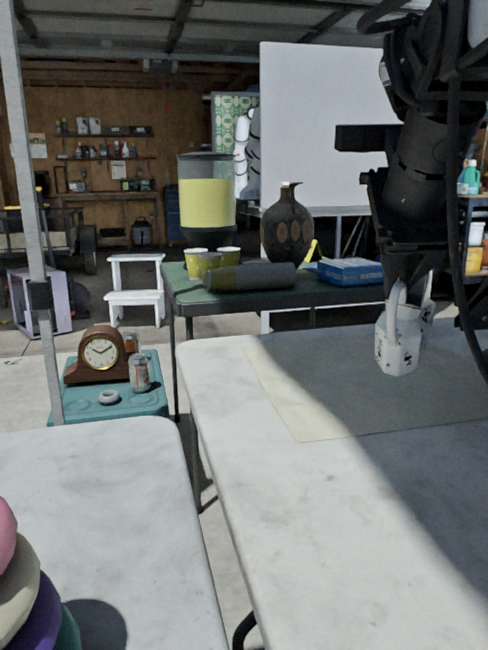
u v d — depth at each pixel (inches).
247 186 136.20
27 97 276.46
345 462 19.85
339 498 17.60
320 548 15.20
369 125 19.05
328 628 12.43
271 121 111.48
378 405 24.74
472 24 10.94
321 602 13.22
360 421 23.08
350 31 158.58
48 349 42.27
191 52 186.48
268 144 112.82
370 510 16.92
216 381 28.12
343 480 18.65
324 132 115.23
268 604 13.19
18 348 122.09
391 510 16.89
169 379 101.56
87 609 13.08
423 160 15.06
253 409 24.61
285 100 110.90
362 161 119.60
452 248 13.24
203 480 66.98
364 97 115.16
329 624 12.54
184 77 295.42
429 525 16.11
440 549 15.04
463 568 14.27
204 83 321.06
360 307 156.35
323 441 21.48
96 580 14.06
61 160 290.24
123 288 189.84
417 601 13.17
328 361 30.85
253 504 17.35
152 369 68.44
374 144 19.31
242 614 45.91
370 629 12.37
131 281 203.07
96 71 282.94
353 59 111.97
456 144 12.24
